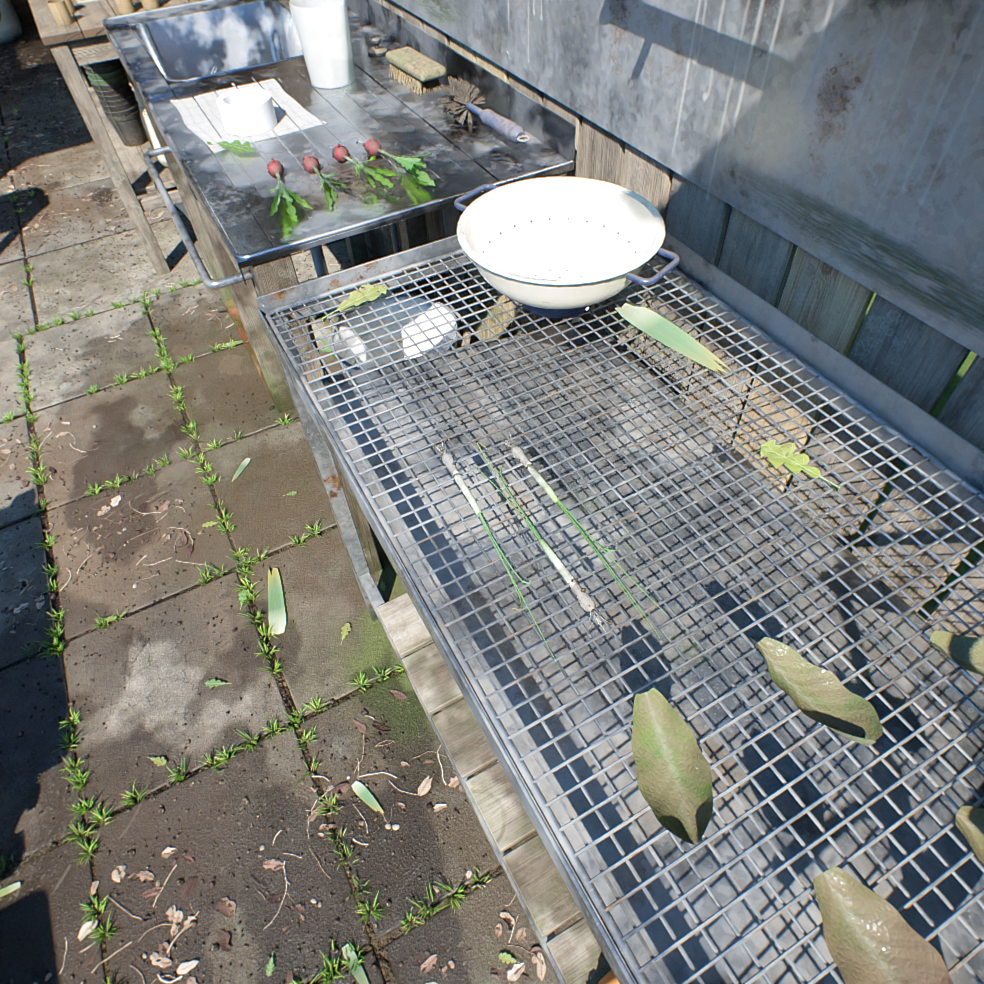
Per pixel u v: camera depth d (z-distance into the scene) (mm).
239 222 1064
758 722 712
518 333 1737
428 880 1241
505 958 1155
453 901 1223
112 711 1473
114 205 2983
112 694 1499
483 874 1248
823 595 843
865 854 629
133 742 1428
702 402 1166
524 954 1163
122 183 2338
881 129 699
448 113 1293
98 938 1194
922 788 680
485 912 1206
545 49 1149
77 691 1506
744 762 680
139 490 1889
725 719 711
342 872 1255
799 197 819
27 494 1893
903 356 790
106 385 2190
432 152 1207
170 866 1271
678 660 755
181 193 2107
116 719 1461
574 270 969
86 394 2172
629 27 956
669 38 900
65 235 2831
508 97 1254
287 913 1215
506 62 1271
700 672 747
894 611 837
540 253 980
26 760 1410
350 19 1721
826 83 732
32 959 1184
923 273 720
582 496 922
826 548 901
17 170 3249
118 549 1758
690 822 502
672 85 928
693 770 522
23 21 4762
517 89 1221
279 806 1334
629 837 618
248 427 2038
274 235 1038
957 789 683
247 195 1126
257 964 1168
